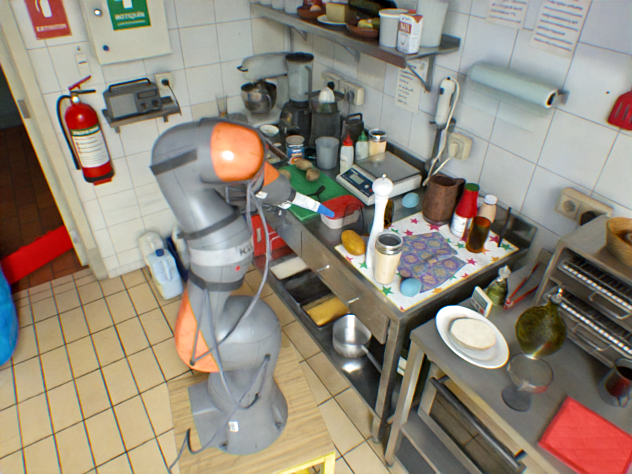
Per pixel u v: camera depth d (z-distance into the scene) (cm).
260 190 113.4
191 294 93.8
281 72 239.3
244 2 231.6
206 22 226.5
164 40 206.9
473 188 155.7
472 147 171.0
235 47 241.8
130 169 245.3
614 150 126.7
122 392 208.3
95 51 195.2
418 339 129.0
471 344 121.9
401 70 189.7
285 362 139.8
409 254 158.3
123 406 202.5
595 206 132.6
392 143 211.0
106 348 228.8
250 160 84.3
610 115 123.3
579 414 108.2
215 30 231.1
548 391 114.6
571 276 119.6
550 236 154.3
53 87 203.7
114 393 207.8
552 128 140.8
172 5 213.5
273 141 232.4
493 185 168.4
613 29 116.5
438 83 174.9
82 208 240.2
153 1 195.7
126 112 215.7
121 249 268.3
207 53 235.2
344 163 200.8
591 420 106.8
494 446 118.0
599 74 123.4
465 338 123.4
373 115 216.1
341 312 219.5
